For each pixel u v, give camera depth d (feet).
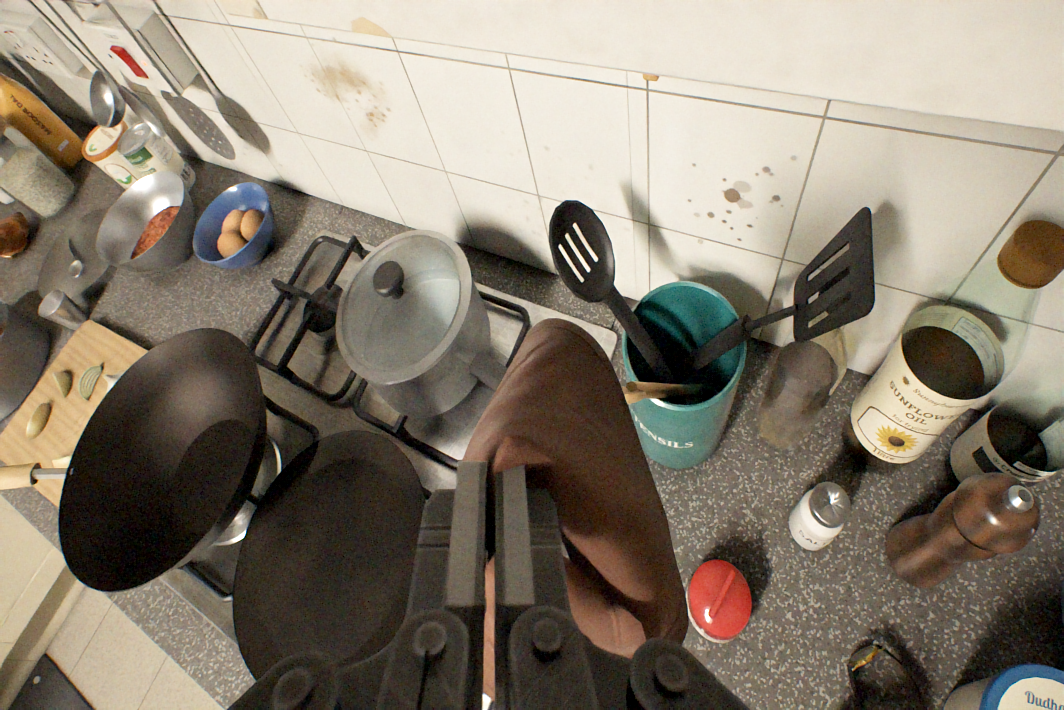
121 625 5.638
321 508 2.068
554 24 0.313
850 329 1.825
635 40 0.296
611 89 1.541
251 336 2.774
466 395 2.300
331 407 2.444
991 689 1.293
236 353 2.222
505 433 0.414
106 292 3.203
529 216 2.227
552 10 0.306
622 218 1.953
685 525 1.897
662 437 1.770
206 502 2.203
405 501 1.995
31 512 2.624
